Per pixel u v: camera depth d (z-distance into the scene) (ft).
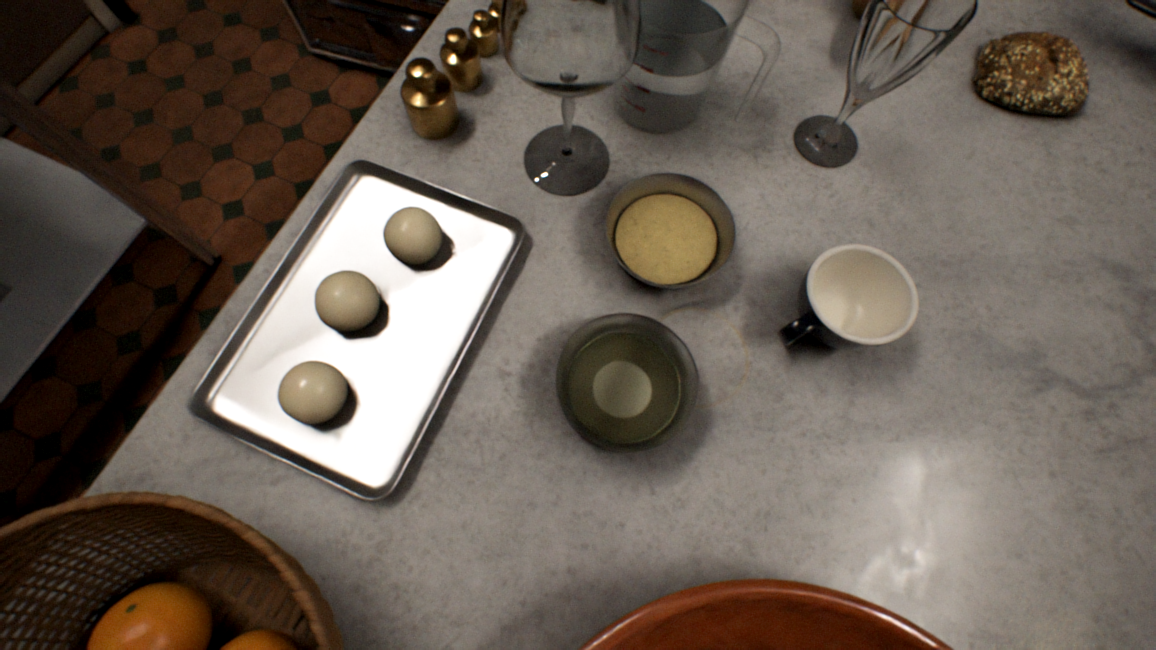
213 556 1.526
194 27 5.919
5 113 3.078
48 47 5.358
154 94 5.610
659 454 1.650
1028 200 1.956
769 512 1.595
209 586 1.510
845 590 1.525
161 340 4.710
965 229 1.915
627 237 1.804
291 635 1.470
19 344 3.904
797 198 1.956
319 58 5.777
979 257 1.878
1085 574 1.541
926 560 1.552
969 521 1.588
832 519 1.589
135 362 4.643
